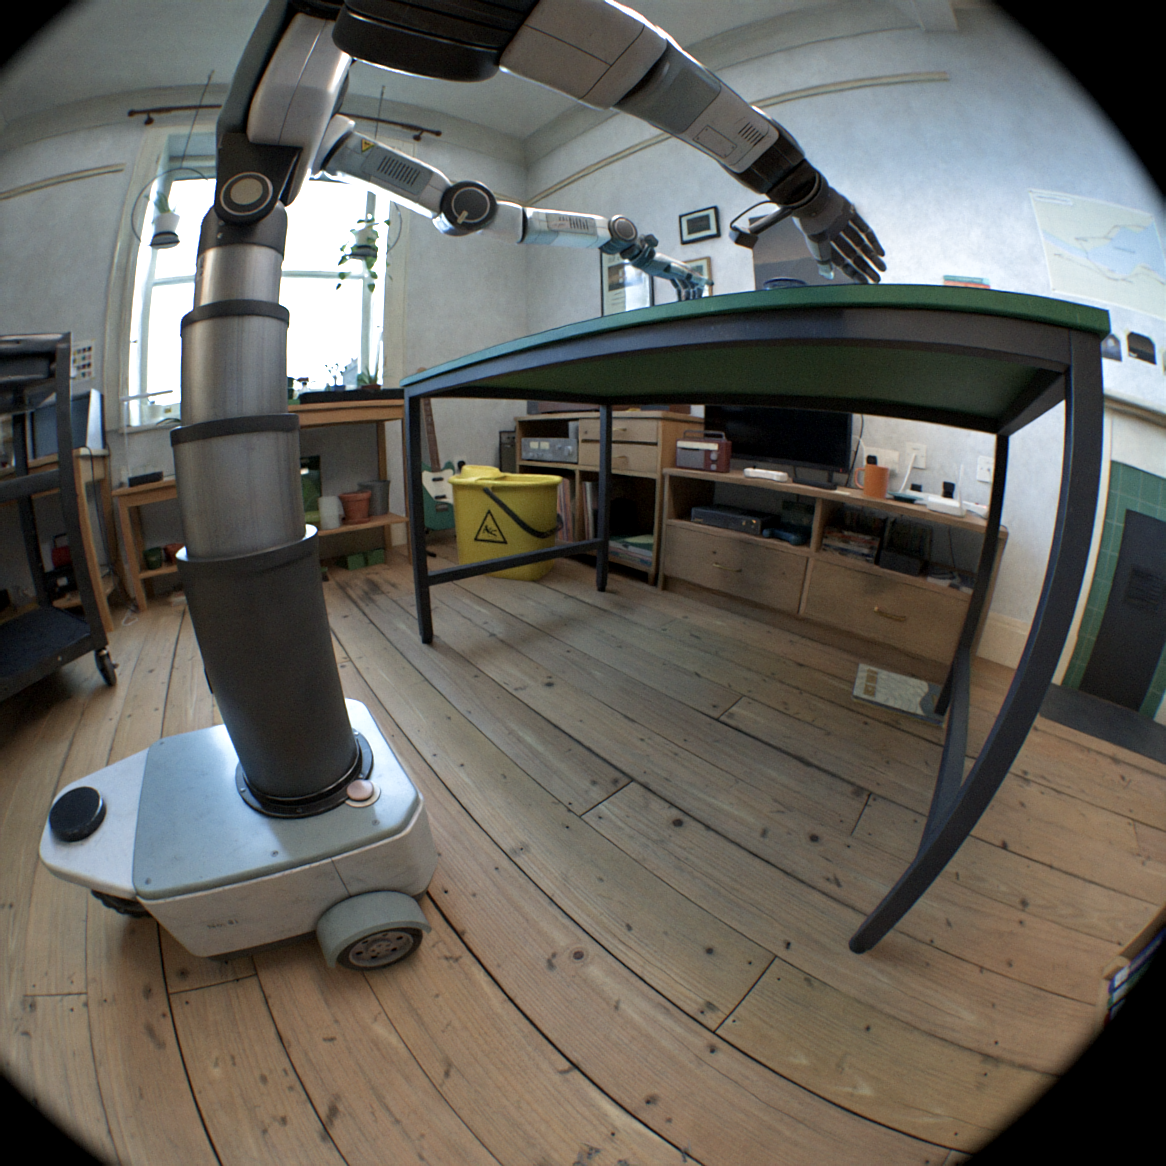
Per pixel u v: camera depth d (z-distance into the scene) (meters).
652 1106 0.210
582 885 0.547
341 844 0.383
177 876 0.283
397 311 2.155
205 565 0.327
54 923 0.235
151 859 0.289
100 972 0.216
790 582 1.305
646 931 0.459
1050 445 0.702
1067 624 0.176
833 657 1.165
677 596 1.715
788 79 0.875
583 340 0.585
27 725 0.625
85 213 0.862
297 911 0.355
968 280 0.709
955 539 1.081
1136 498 0.421
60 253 0.865
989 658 0.984
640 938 0.449
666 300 1.852
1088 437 0.138
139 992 0.225
